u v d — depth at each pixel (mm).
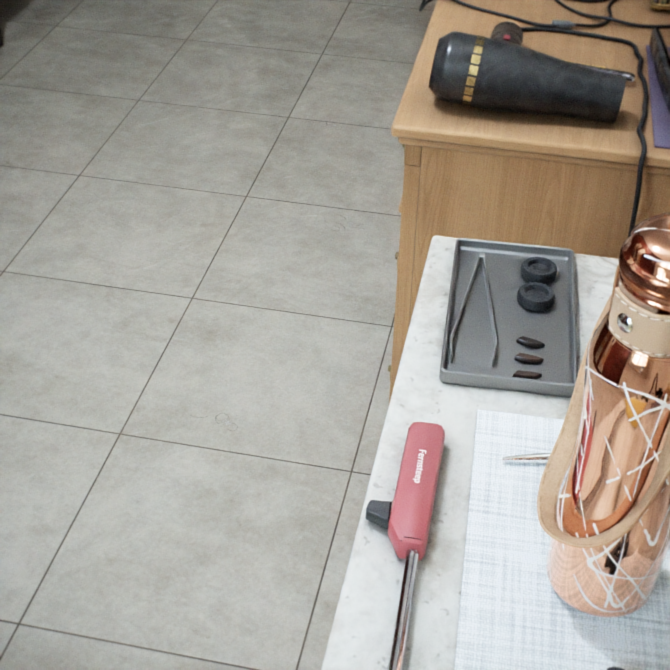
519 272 1007
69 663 1605
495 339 916
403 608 693
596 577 676
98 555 1767
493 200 1377
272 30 3452
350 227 2553
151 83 3136
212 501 1864
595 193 1342
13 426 2001
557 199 1358
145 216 2575
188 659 1615
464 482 801
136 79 3155
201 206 2614
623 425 603
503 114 1355
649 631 697
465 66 1305
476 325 943
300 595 1711
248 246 2483
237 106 3032
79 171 2734
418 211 1409
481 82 1308
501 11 1618
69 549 1775
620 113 1363
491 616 704
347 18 3540
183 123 2947
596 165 1312
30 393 2073
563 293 983
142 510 1845
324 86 3142
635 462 617
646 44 1532
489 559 742
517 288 987
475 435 839
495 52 1305
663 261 546
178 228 2536
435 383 888
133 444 1970
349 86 3145
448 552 748
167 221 2559
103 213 2582
